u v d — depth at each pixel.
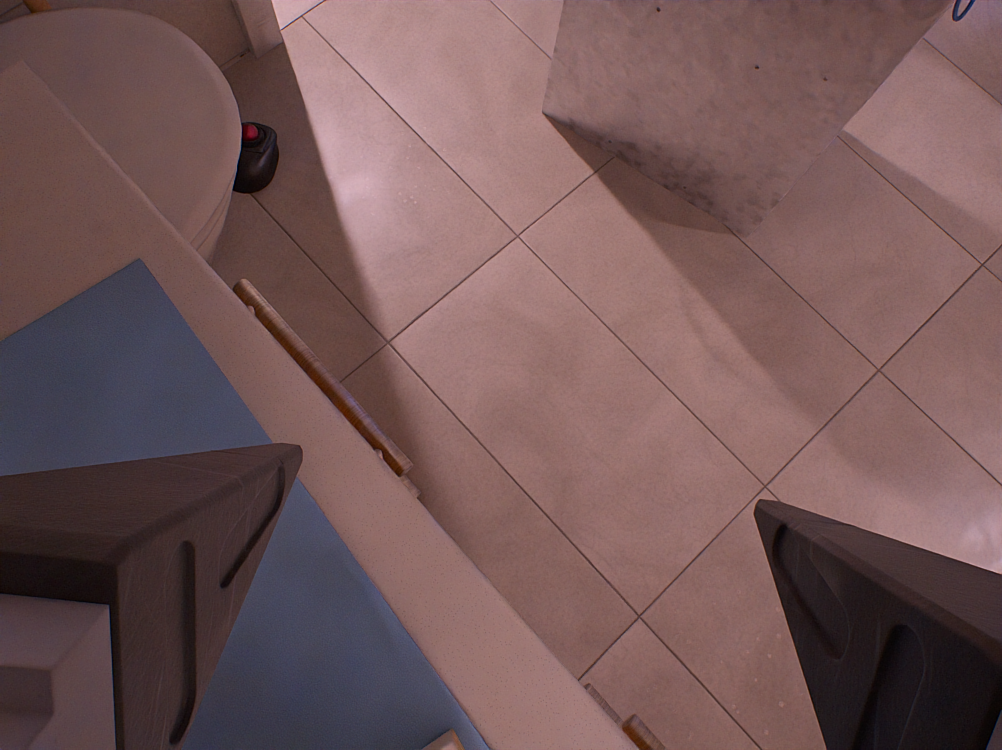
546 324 1.286
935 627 0.073
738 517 1.219
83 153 0.376
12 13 1.029
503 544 1.182
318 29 1.412
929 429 1.281
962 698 0.068
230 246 1.285
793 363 1.297
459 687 0.322
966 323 1.339
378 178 1.338
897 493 1.247
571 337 1.282
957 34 1.507
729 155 1.203
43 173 0.372
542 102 1.403
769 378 1.286
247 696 0.312
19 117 0.379
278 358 0.355
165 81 0.837
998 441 1.284
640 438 1.243
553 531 1.192
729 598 1.183
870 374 1.301
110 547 0.064
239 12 1.281
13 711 0.056
